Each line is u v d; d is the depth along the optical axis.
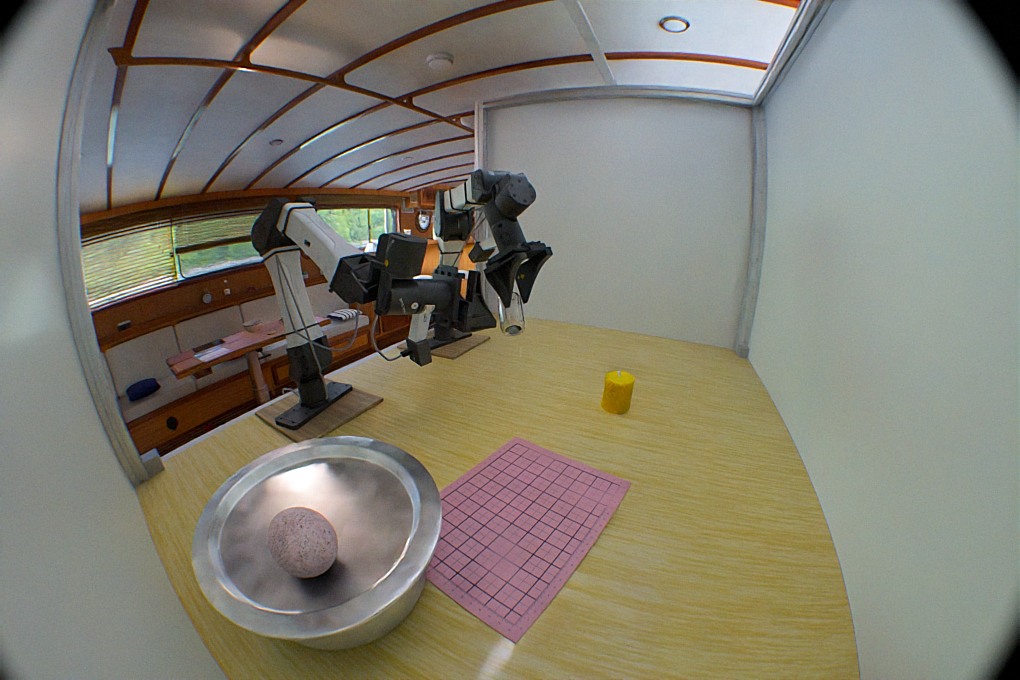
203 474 0.431
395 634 0.254
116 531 0.152
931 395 0.150
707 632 0.229
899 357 0.218
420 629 0.263
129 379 1.619
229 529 0.244
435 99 1.444
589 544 0.366
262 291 2.773
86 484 0.131
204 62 0.500
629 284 1.163
